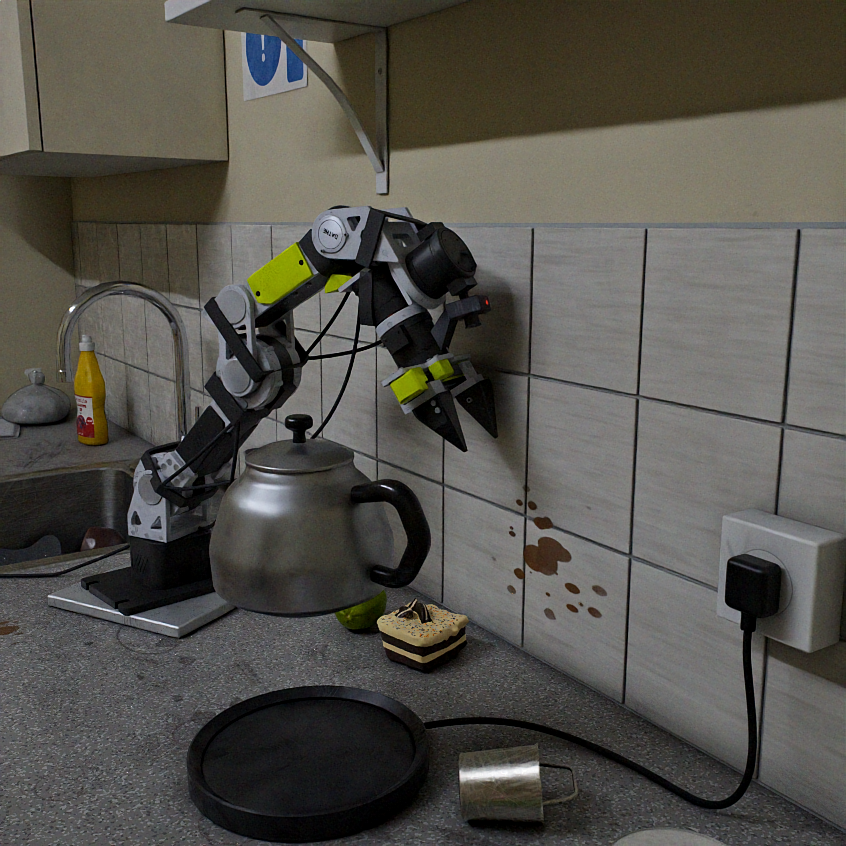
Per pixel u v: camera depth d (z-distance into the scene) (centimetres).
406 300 95.1
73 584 123.8
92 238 220.6
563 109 91.6
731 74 75.9
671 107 81.0
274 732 84.6
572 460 94.6
